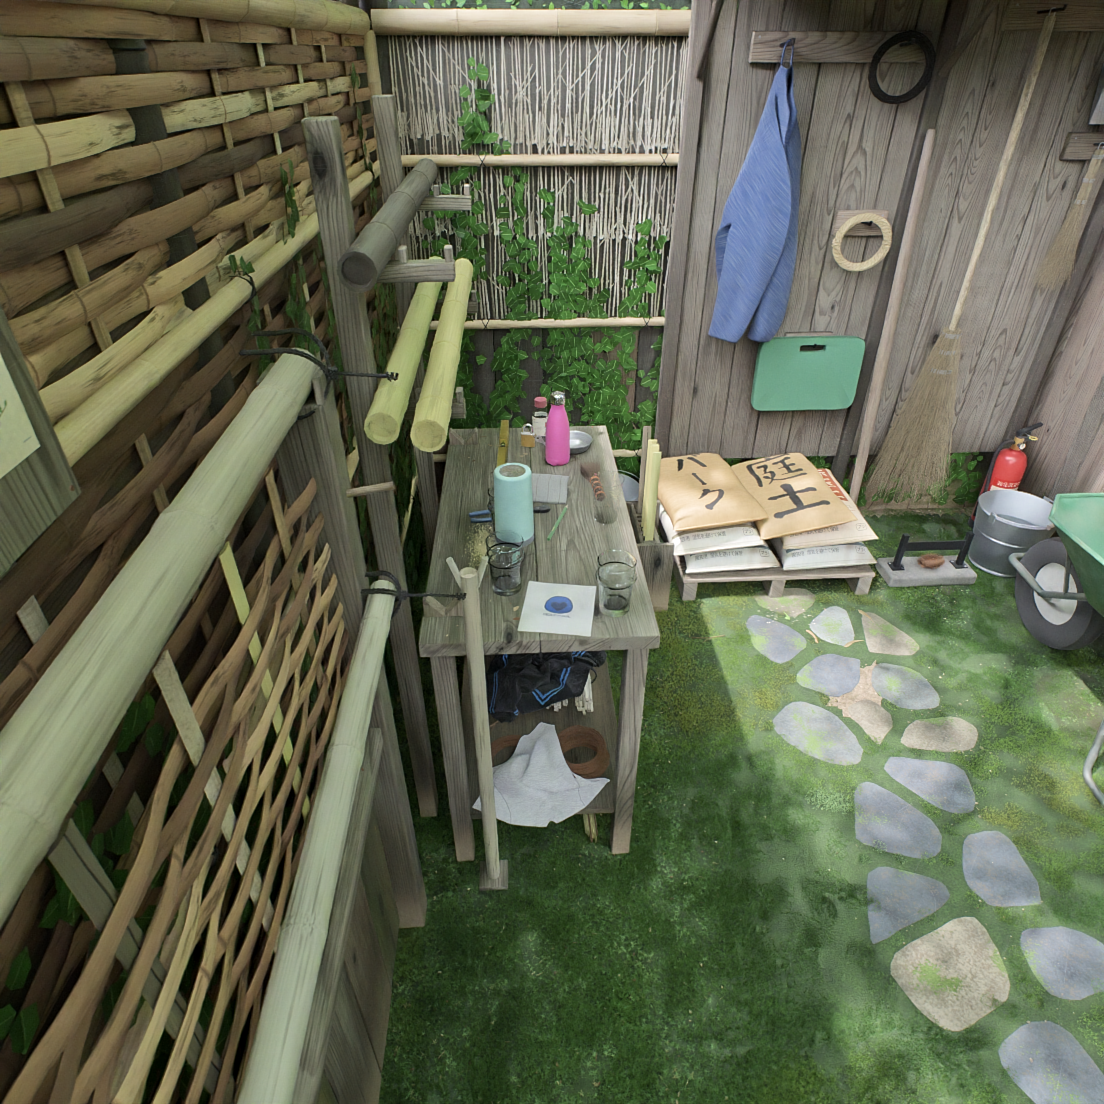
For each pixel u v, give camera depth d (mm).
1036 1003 1560
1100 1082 1440
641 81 2297
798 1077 1444
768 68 2235
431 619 1445
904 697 2298
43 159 666
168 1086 563
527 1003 1560
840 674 2382
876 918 1712
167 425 942
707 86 2254
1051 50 2249
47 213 712
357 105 1977
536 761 1805
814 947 1654
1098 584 1956
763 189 2296
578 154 2392
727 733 2177
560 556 1625
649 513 2465
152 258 890
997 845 1870
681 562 2736
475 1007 1553
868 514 3214
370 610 1108
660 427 2880
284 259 1267
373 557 2007
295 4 1384
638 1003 1557
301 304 1390
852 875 1802
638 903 1741
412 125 2325
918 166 2392
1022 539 2692
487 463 1992
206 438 1008
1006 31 2214
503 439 2010
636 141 2384
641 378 2843
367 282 1014
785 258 2416
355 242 1033
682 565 2720
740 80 2249
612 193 2468
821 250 2552
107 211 768
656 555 2501
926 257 2586
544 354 2746
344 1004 1164
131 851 778
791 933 1678
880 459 2992
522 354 2748
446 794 1998
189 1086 627
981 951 1649
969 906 1737
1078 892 1766
